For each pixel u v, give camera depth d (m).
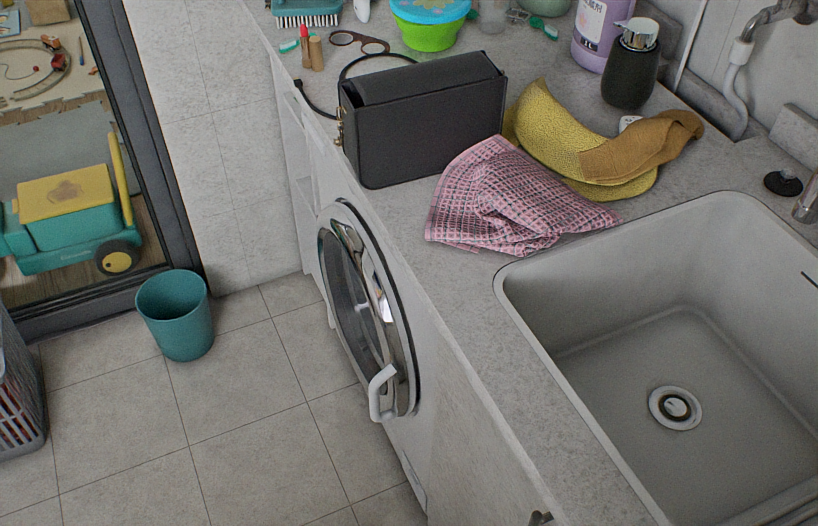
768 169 1.040
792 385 1.019
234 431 1.766
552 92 1.172
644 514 0.691
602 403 1.037
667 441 0.995
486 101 0.970
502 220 0.924
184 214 1.860
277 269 2.084
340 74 1.198
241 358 1.914
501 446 0.922
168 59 1.518
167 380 1.868
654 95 1.166
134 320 2.002
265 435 1.759
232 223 1.896
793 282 0.967
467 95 0.951
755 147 1.074
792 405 1.029
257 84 1.647
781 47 1.039
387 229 0.956
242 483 1.674
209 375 1.878
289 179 1.860
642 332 1.124
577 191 1.003
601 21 1.142
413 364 1.333
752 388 1.054
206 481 1.678
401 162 0.990
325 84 1.189
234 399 1.828
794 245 0.949
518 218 0.926
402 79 0.923
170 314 1.955
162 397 1.833
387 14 1.347
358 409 1.808
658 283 1.084
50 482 1.676
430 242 0.940
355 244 1.275
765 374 1.061
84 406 1.815
